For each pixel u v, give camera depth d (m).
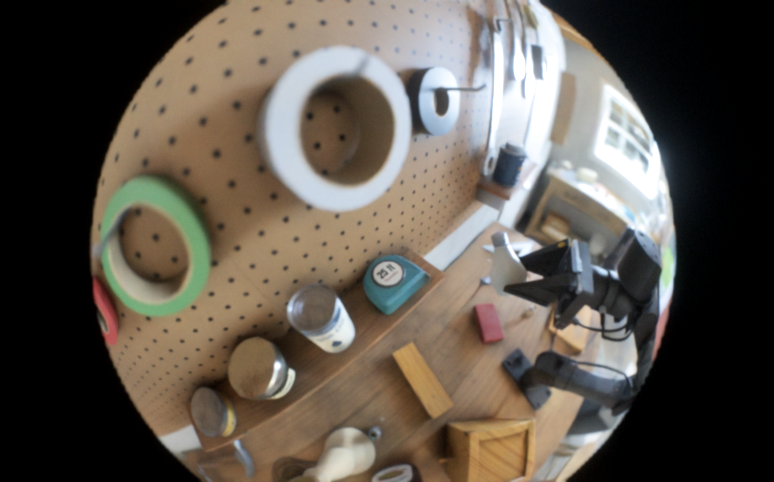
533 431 0.182
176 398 0.129
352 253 0.249
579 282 0.154
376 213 0.238
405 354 0.470
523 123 0.452
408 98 0.161
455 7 0.109
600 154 1.072
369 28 0.099
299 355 0.222
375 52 0.118
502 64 0.229
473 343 0.483
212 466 0.172
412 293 0.266
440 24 0.124
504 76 0.254
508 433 0.195
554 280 0.180
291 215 0.161
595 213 1.079
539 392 0.339
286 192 0.147
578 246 0.189
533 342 0.449
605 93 0.549
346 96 0.125
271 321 0.210
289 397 0.184
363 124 0.144
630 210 0.855
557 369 0.275
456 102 0.186
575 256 0.175
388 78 0.097
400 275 0.252
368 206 0.222
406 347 0.483
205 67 0.052
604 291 0.143
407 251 0.334
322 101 0.123
